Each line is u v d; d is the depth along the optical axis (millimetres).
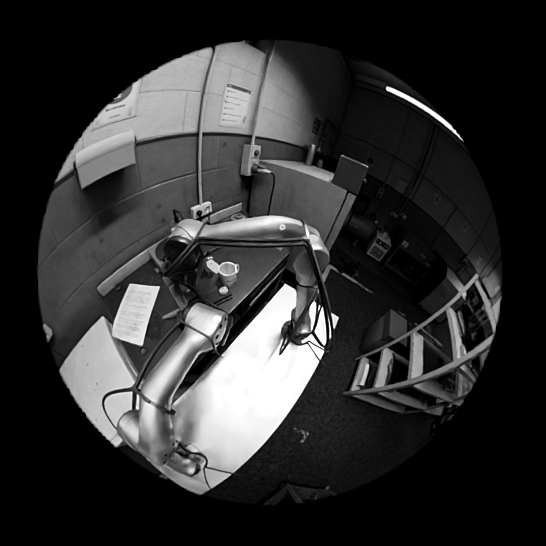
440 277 1493
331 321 223
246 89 444
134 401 89
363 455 489
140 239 599
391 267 2453
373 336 1285
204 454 208
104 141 137
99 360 280
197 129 486
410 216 2087
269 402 402
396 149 1504
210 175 772
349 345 1429
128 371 329
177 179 606
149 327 470
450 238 1572
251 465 501
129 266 578
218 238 207
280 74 434
